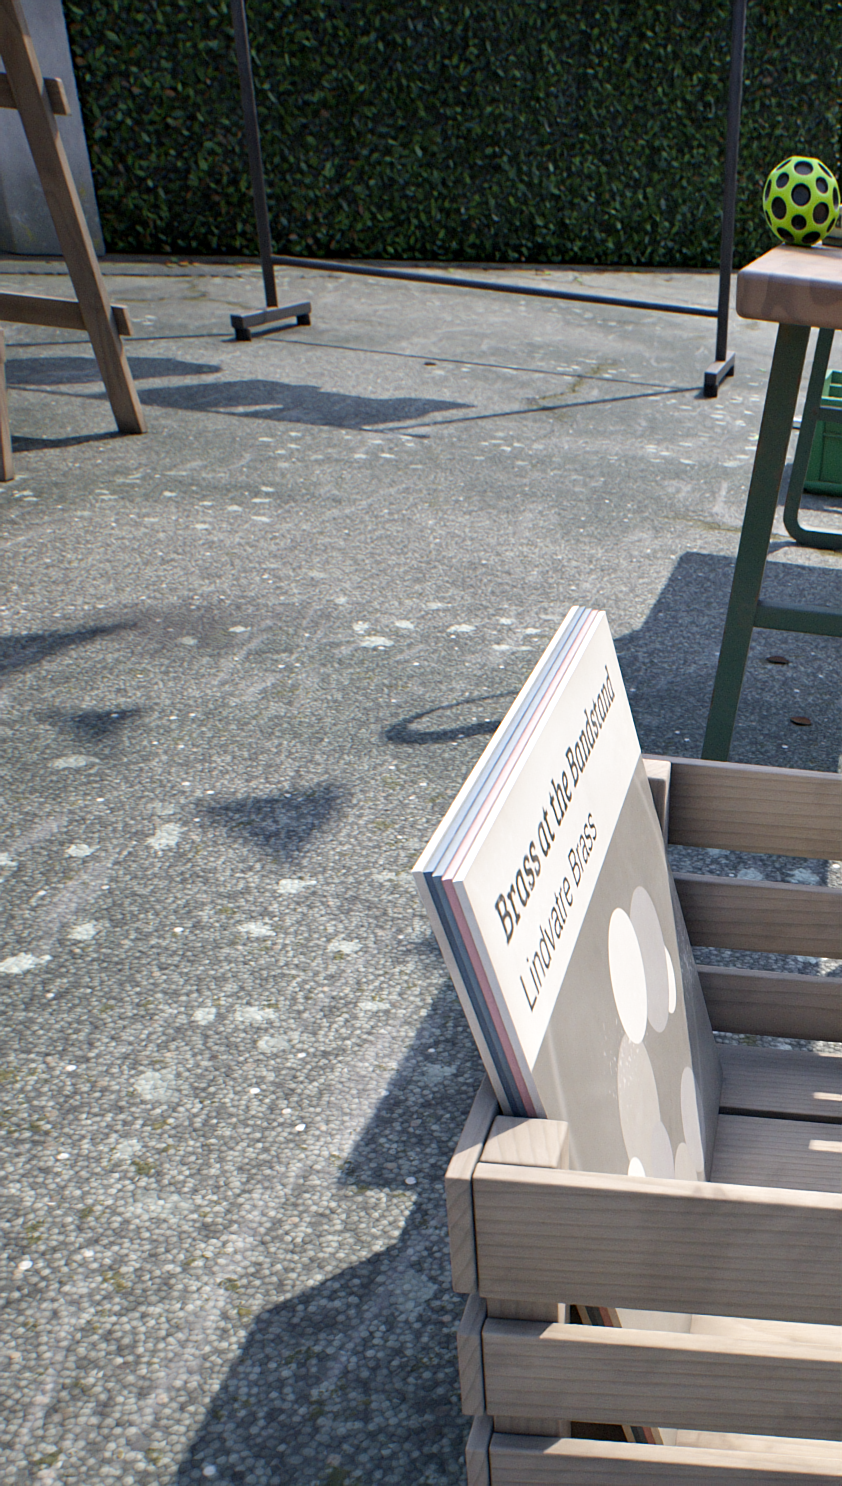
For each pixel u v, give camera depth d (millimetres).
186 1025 874
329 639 1528
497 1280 483
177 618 1535
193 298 3837
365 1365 653
